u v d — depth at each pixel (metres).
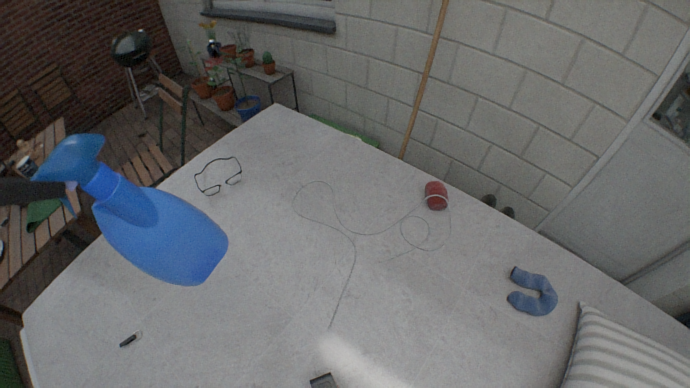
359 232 0.676
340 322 0.530
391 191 0.763
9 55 1.227
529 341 0.470
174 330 0.498
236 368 0.458
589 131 0.759
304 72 1.637
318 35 1.352
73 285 0.535
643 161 0.778
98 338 0.455
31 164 0.780
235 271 0.603
